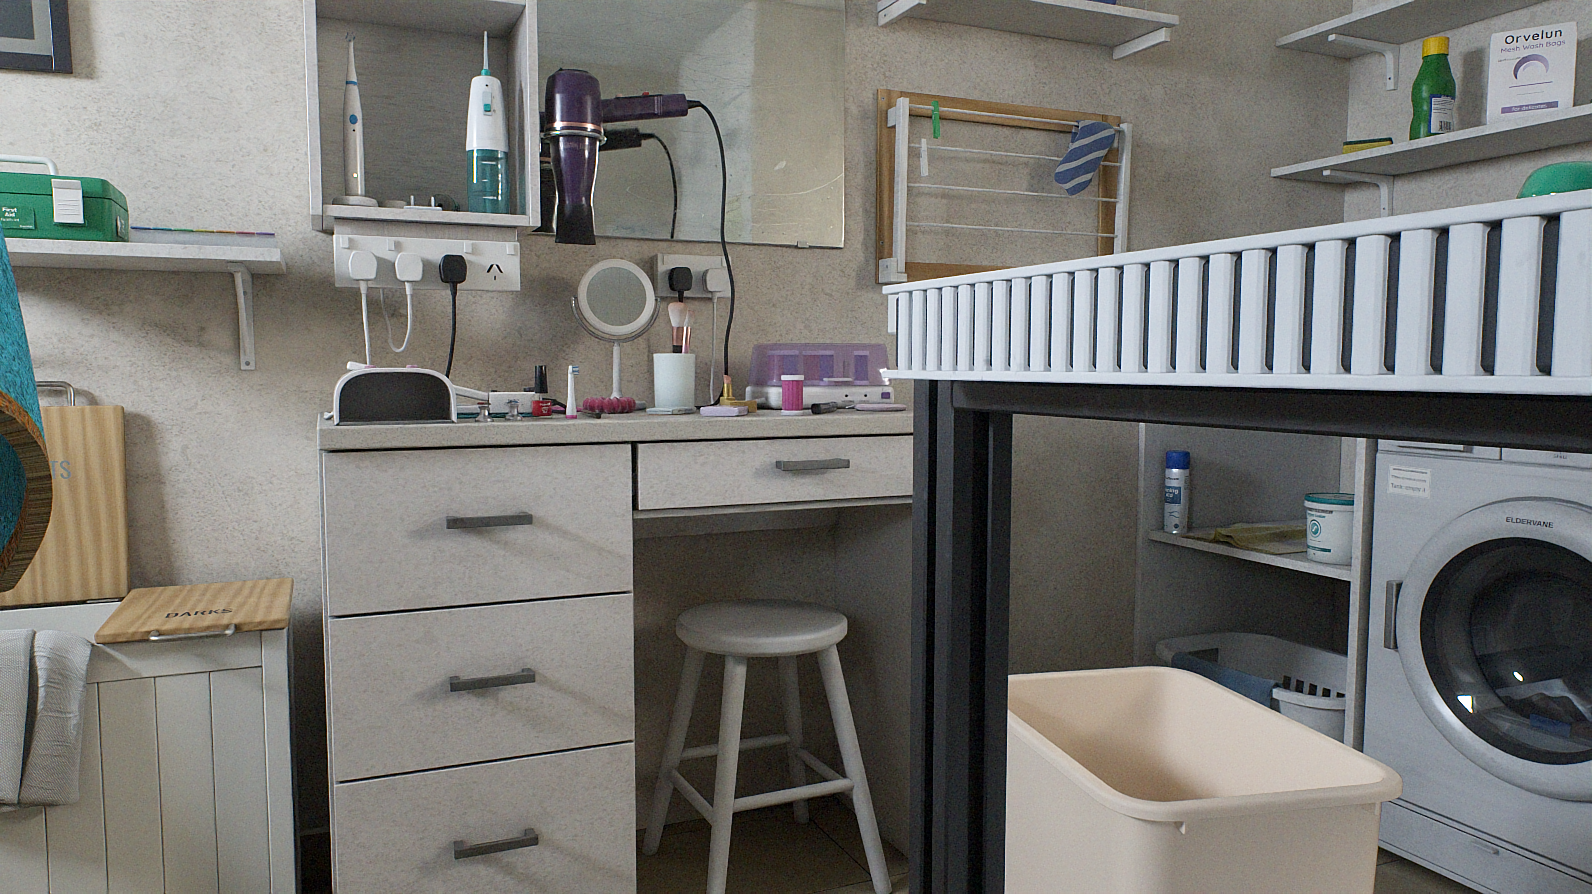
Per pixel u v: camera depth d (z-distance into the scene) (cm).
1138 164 236.7
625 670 153.4
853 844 195.3
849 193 209.3
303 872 177.7
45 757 131.9
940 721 54.8
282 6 168.1
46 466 20.7
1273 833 95.0
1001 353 42.3
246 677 143.9
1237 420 36.6
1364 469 189.8
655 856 190.5
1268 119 250.8
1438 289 26.2
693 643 172.0
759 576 207.6
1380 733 190.0
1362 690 193.7
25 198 137.9
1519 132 203.8
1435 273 26.2
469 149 165.0
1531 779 161.6
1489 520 166.4
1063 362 38.9
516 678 144.3
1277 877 95.6
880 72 210.1
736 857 190.1
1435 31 238.1
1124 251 229.3
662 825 190.8
